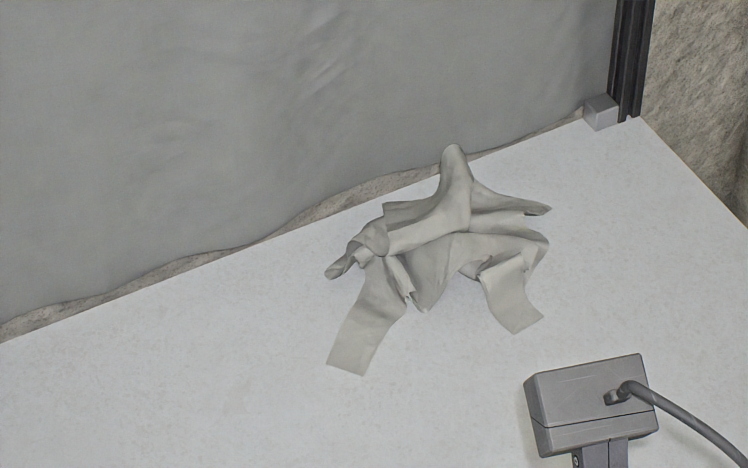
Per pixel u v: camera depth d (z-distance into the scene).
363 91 1.751
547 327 1.696
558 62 1.842
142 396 1.641
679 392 1.638
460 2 1.722
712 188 2.254
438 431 1.608
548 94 1.867
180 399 1.638
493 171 1.852
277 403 1.633
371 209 1.814
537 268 1.752
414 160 1.848
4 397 1.642
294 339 1.689
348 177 1.822
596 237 1.782
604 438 0.979
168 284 1.742
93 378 1.657
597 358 1.668
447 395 1.638
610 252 1.766
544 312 1.710
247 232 1.768
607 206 1.813
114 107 1.585
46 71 1.524
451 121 1.829
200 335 1.694
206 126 1.656
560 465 1.579
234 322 1.705
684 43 2.030
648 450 1.590
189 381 1.653
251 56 1.616
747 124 2.193
